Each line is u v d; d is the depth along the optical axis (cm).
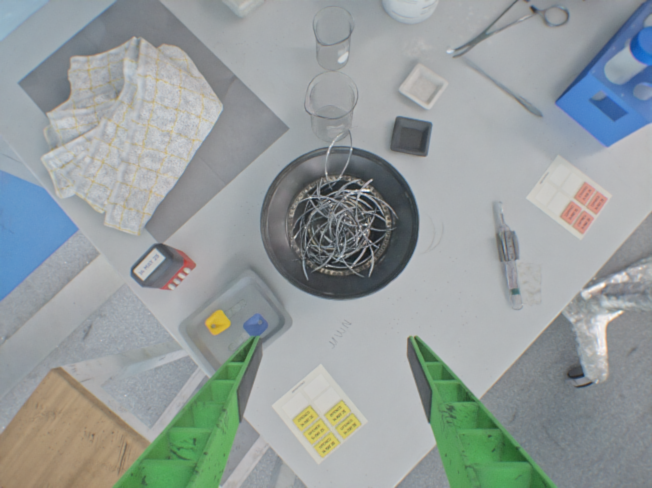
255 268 45.0
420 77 48.0
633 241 136.1
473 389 43.0
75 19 49.7
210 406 14.3
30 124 47.7
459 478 11.6
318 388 43.1
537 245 45.2
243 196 46.2
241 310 44.1
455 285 44.6
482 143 47.0
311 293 39.9
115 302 134.0
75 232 137.3
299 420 42.5
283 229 42.6
